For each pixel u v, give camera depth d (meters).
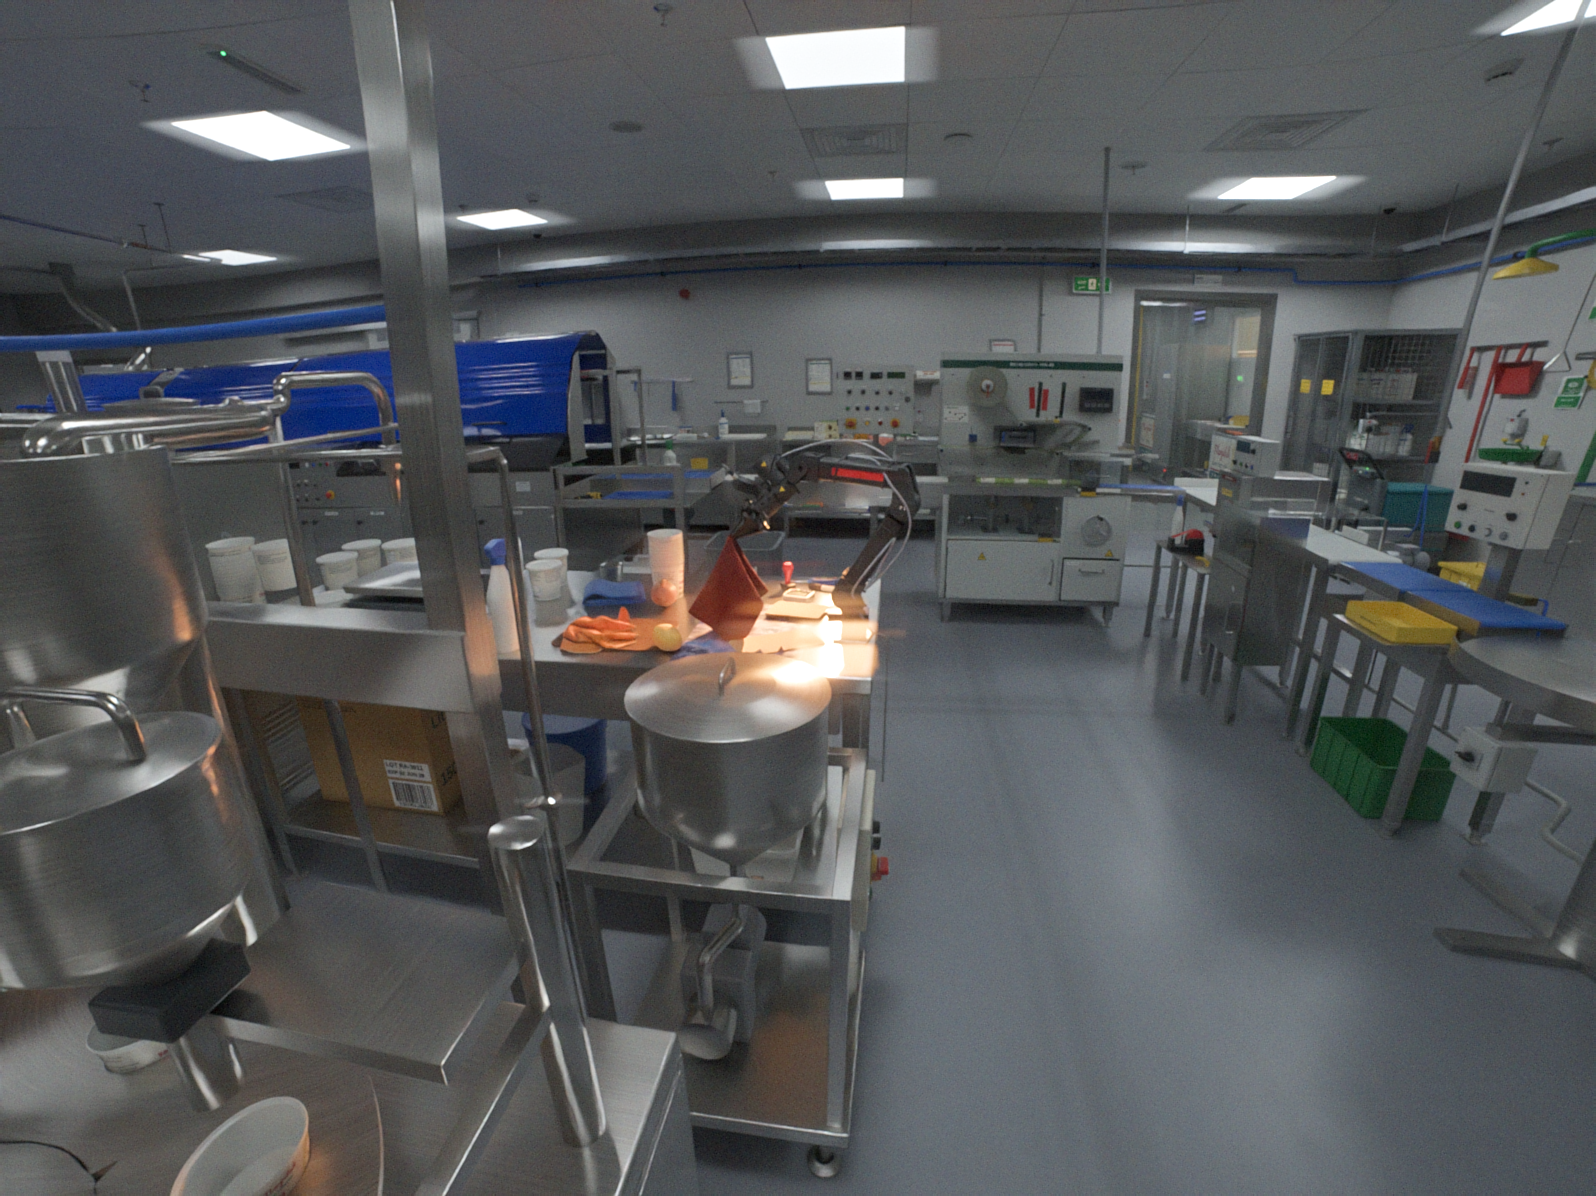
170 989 0.415
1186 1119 1.343
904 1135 1.352
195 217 4.648
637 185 4.795
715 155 4.164
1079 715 3.150
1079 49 2.651
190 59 2.524
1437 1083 1.401
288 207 4.567
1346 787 2.363
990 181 4.772
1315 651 3.029
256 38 2.384
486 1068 0.676
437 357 0.838
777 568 3.900
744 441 6.331
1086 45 2.614
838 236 6.026
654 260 6.020
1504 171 4.284
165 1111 0.545
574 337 4.350
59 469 0.442
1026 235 5.764
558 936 0.534
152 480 0.510
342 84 2.769
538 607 2.034
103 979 0.370
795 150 4.102
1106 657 3.770
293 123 3.130
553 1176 0.573
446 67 2.688
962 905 2.031
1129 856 2.188
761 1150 1.331
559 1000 0.544
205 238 5.263
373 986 0.467
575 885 1.140
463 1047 0.433
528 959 0.524
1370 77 2.883
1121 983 1.699
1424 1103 1.363
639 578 2.298
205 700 0.628
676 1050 0.721
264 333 0.875
